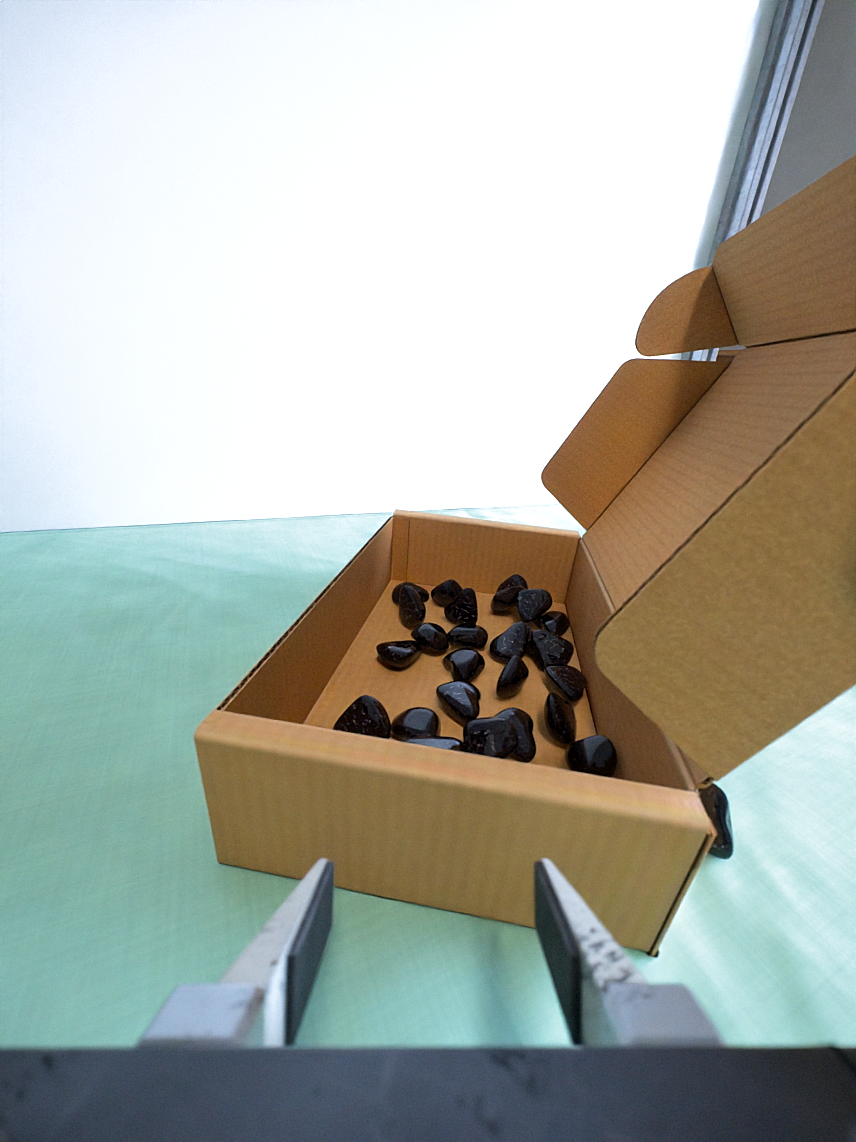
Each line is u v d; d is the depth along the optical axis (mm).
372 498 640
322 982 151
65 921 161
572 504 381
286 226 474
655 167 623
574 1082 52
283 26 414
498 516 689
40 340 428
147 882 175
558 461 369
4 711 249
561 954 91
